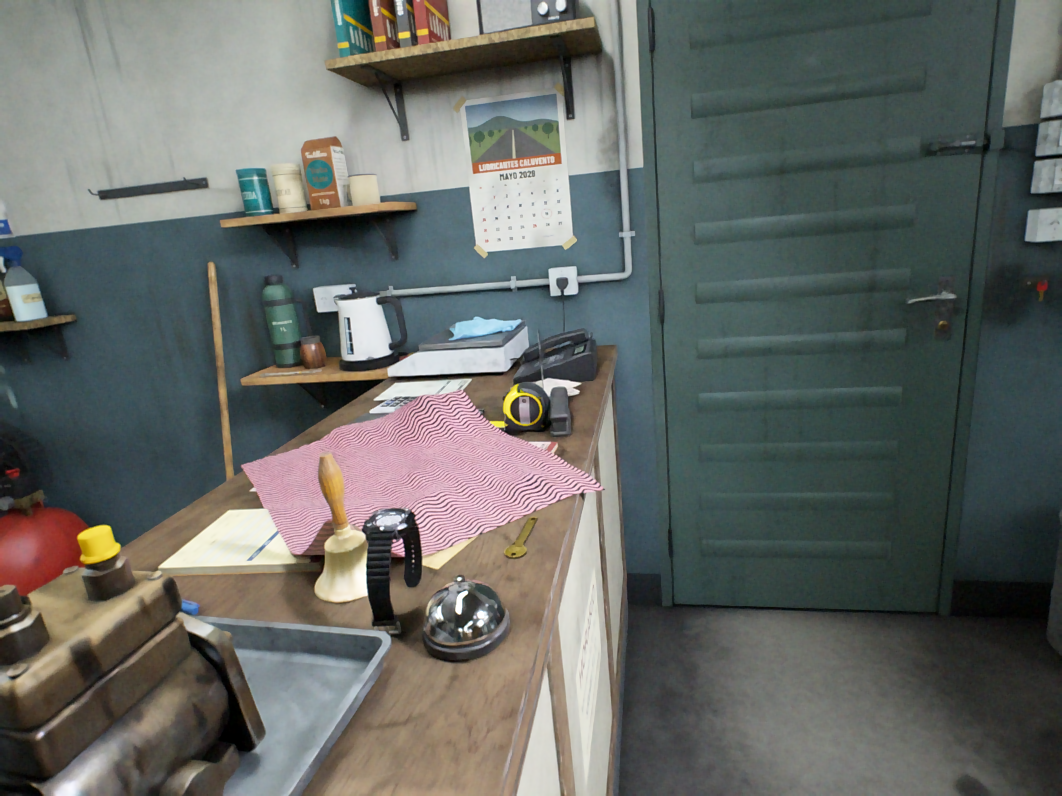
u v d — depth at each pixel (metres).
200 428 2.198
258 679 0.542
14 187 2.052
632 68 1.614
